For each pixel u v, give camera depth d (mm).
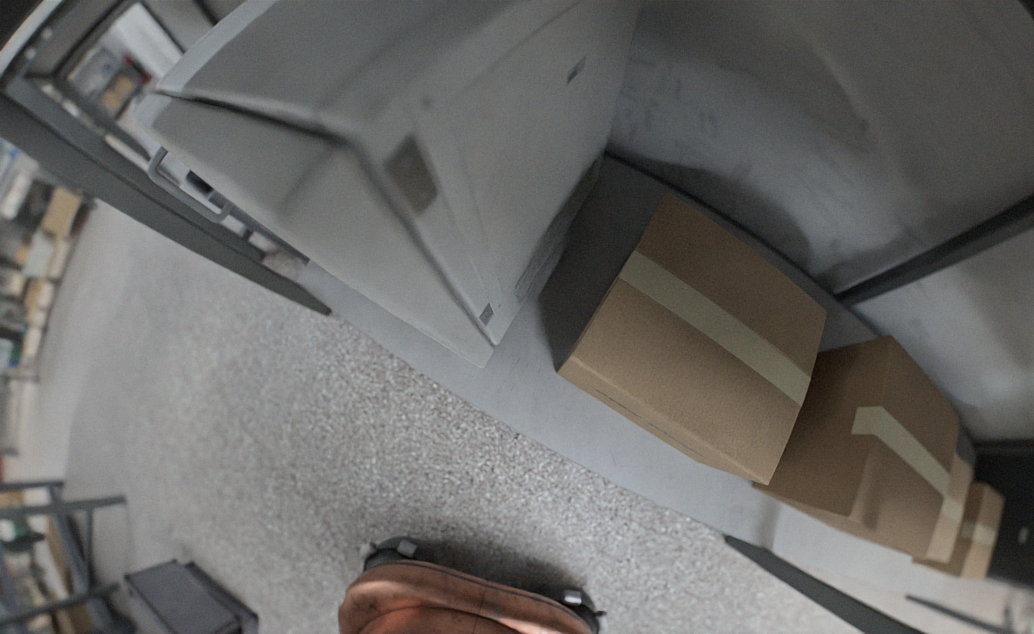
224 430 689
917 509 261
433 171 158
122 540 532
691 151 619
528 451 691
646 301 392
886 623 158
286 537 624
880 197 380
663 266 404
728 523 514
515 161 245
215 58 138
